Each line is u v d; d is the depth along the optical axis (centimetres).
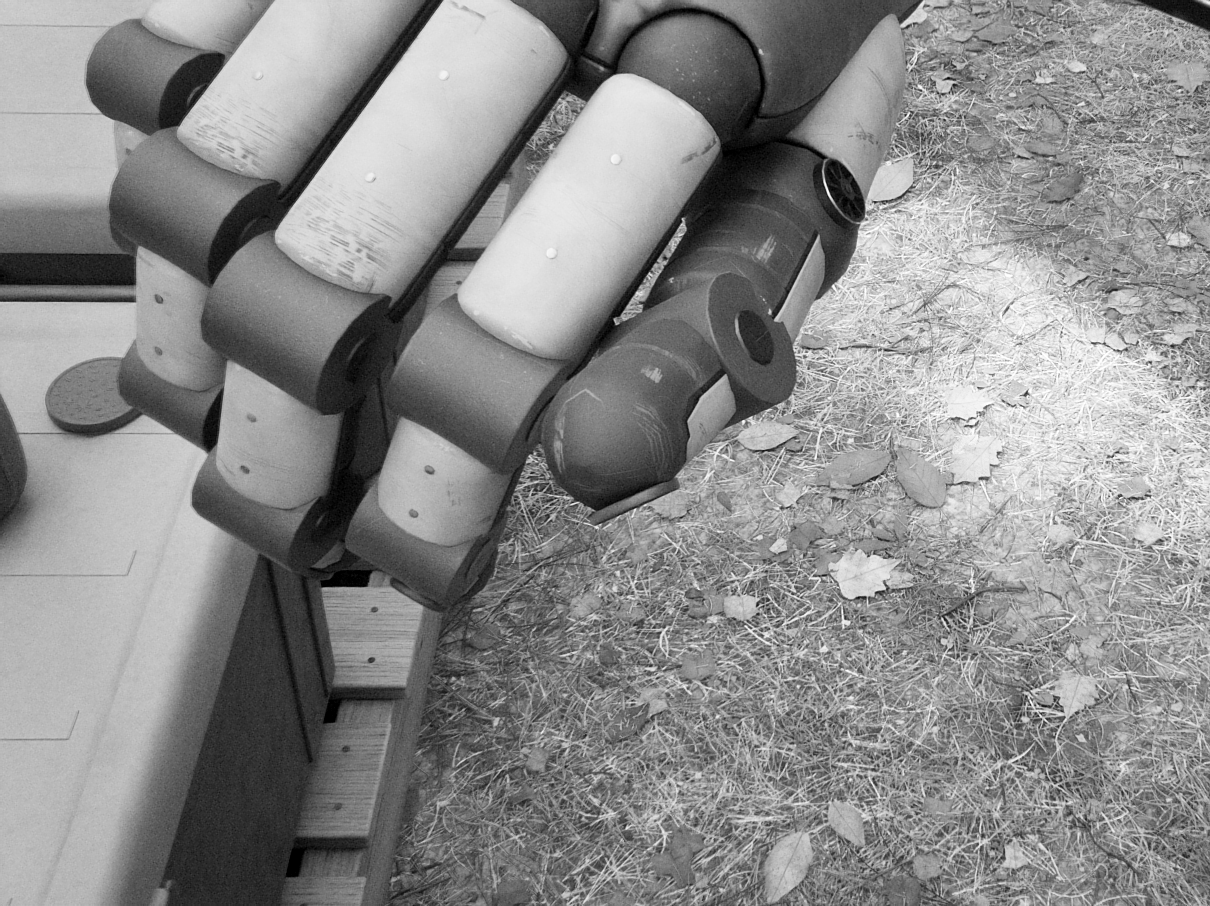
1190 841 157.4
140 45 41.2
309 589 139.5
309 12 39.7
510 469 38.6
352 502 42.2
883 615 173.5
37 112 146.6
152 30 41.5
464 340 37.5
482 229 193.1
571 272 38.1
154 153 39.0
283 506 40.1
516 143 39.6
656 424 35.0
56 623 111.7
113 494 119.0
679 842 155.9
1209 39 242.3
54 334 128.9
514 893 152.0
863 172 45.0
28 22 155.1
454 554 40.0
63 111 146.7
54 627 111.5
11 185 139.3
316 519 40.9
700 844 155.7
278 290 37.3
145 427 123.1
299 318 37.1
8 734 105.9
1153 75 236.5
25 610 112.3
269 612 129.4
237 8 41.6
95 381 124.7
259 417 38.6
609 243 38.4
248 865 127.6
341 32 39.7
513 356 37.7
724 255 40.0
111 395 123.8
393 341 39.4
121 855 100.7
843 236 43.4
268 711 130.7
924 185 219.1
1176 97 233.3
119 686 108.1
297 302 37.3
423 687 164.1
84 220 140.2
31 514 117.6
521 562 176.7
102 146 144.0
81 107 147.2
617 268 38.7
